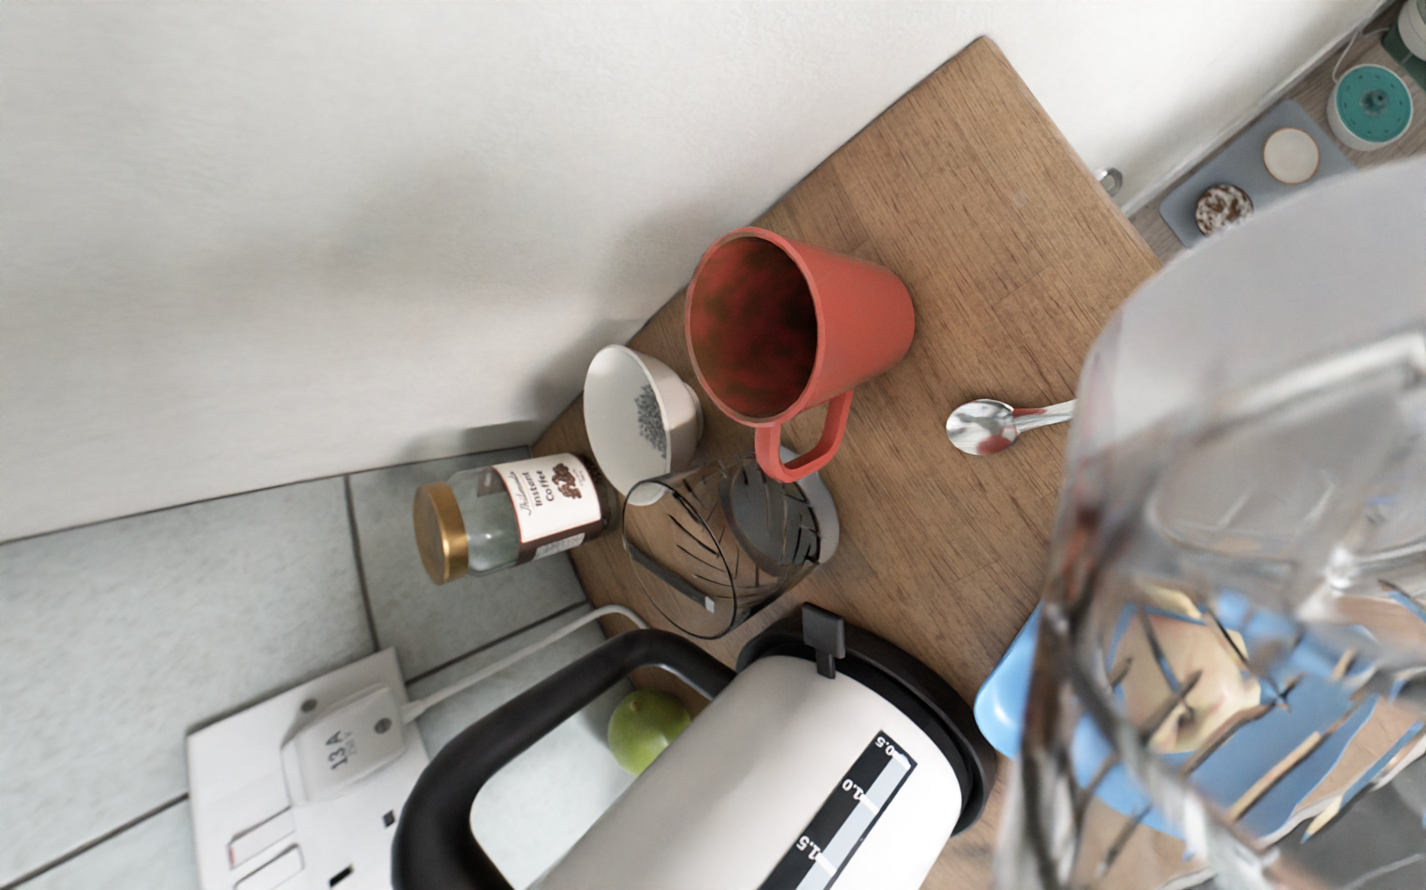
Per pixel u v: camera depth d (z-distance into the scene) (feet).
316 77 0.165
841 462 0.767
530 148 0.434
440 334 0.421
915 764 0.436
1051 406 0.738
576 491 0.647
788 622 0.632
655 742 0.429
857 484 0.753
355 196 0.237
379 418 0.354
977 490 0.740
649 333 0.867
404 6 0.219
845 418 0.711
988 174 0.898
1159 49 1.666
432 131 0.300
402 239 0.311
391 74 0.233
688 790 0.235
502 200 0.432
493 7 0.304
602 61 0.458
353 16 0.179
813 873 0.209
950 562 0.701
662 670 0.598
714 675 0.471
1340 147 3.802
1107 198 0.873
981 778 0.489
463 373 0.498
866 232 0.889
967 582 0.688
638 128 0.567
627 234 0.679
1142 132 2.351
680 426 0.683
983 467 0.752
